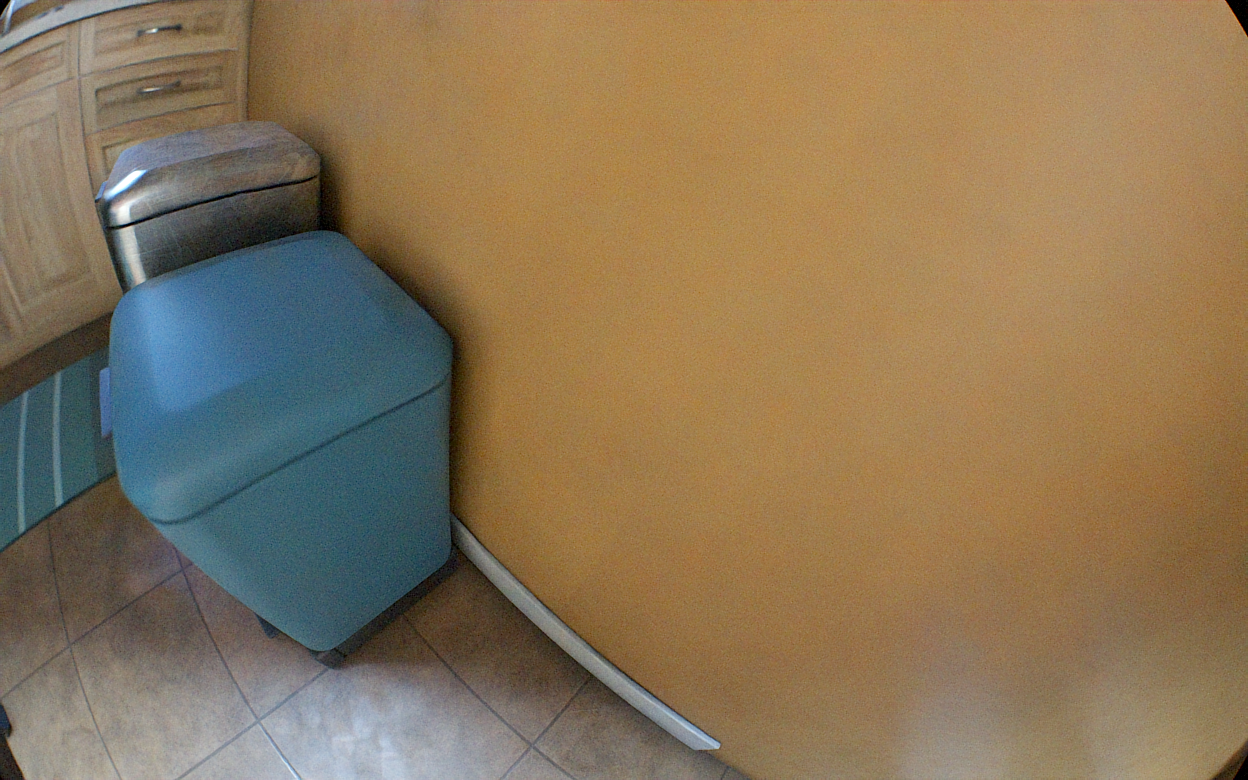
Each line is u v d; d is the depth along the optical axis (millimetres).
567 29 192
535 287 303
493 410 413
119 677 232
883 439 195
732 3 141
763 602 300
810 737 348
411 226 372
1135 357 94
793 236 183
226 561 200
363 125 358
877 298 171
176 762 211
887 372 181
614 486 347
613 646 505
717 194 196
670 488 308
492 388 396
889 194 147
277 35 432
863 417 198
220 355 205
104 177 415
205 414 176
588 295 276
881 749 289
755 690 363
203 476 163
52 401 387
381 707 433
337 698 414
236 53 539
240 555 210
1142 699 93
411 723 434
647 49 176
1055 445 134
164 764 196
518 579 591
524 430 393
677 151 197
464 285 355
